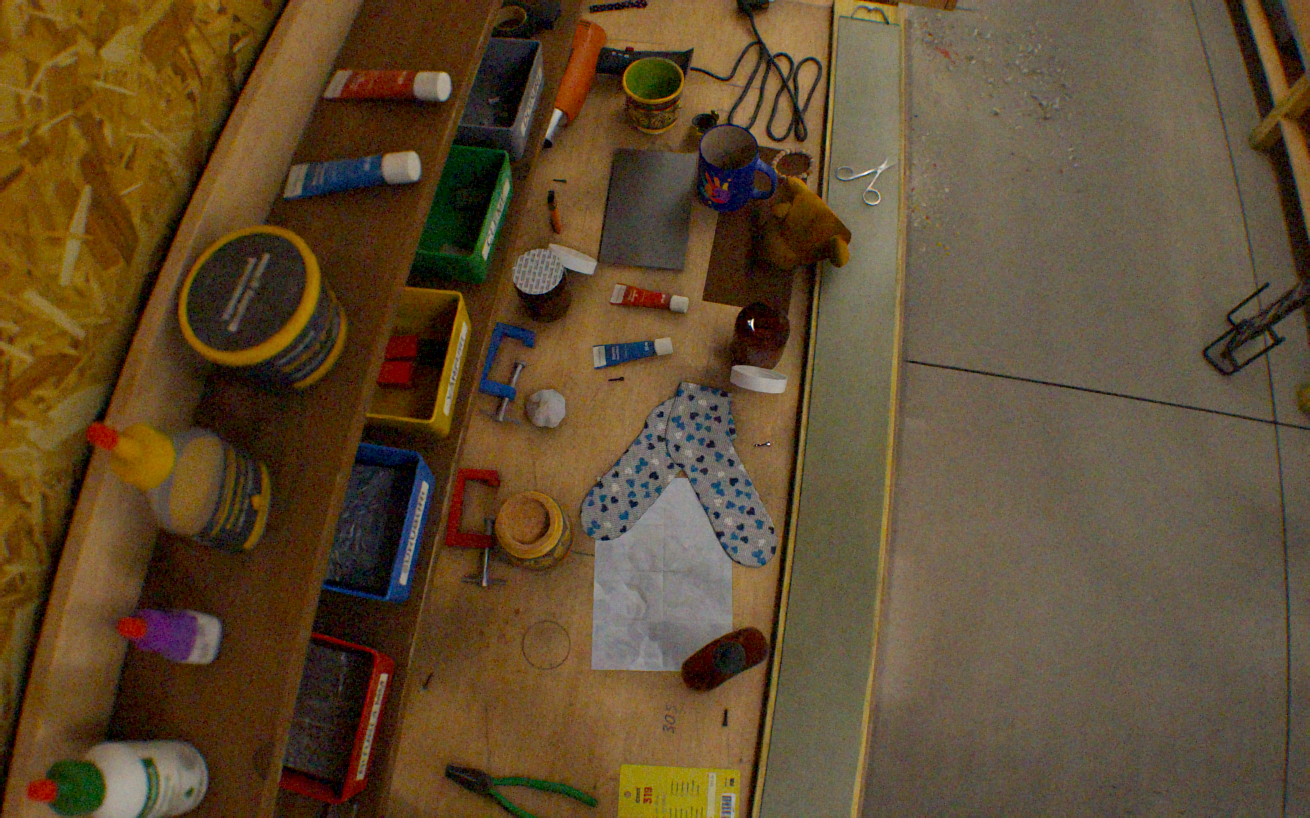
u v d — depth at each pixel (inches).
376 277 20.45
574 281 43.24
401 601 25.63
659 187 44.85
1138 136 89.58
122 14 15.50
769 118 46.85
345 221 21.08
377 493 26.38
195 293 17.23
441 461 27.76
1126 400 77.77
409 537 25.18
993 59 93.61
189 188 19.53
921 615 71.09
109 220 16.70
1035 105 91.03
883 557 37.21
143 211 17.86
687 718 35.57
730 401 40.52
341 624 25.86
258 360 16.87
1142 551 72.38
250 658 17.16
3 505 14.49
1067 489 74.74
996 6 97.02
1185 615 70.05
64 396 16.09
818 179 45.27
